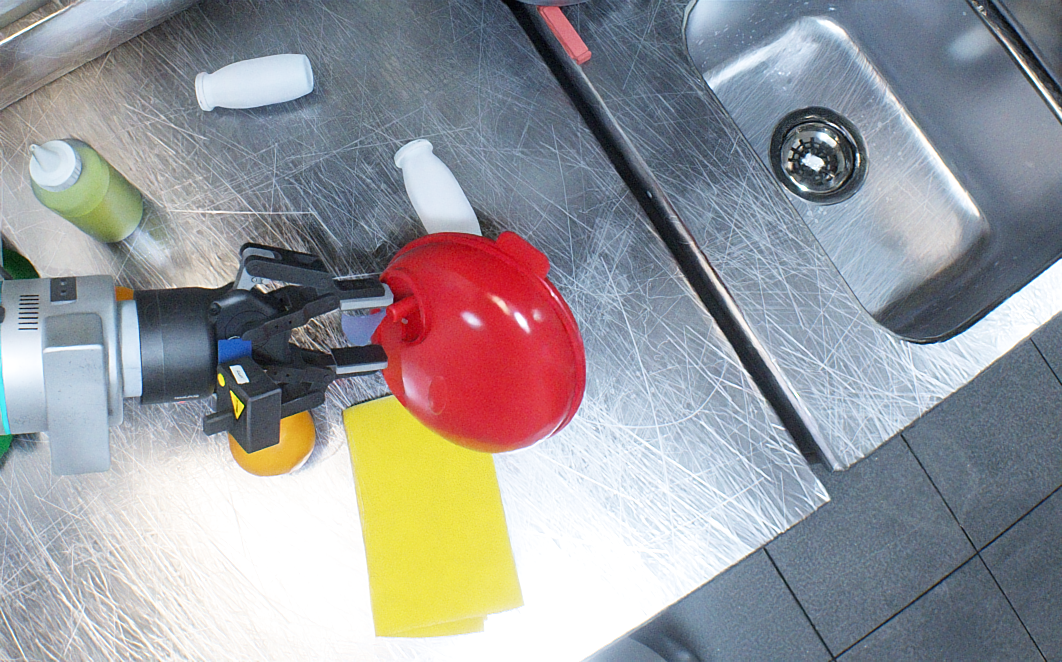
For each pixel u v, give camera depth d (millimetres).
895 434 804
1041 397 1660
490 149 949
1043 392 1663
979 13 944
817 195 1084
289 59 938
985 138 1019
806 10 1149
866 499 1612
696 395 864
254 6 1007
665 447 848
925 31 1032
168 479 845
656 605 801
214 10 1007
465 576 797
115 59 990
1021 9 940
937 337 834
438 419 739
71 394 583
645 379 870
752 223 872
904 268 1053
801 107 1122
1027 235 987
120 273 912
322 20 1000
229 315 663
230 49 991
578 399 712
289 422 801
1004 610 1533
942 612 1538
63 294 620
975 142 1037
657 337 883
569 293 899
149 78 982
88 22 933
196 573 816
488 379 697
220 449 854
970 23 961
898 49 1089
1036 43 926
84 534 828
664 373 871
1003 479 1613
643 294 897
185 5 998
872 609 1546
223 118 965
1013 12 939
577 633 795
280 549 824
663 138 902
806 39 1150
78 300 620
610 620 798
